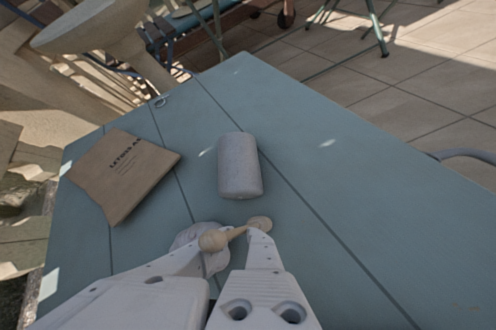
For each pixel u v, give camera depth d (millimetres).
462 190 128
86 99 553
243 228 101
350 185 154
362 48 922
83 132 517
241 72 294
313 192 161
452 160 555
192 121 271
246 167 152
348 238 136
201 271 72
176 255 70
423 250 120
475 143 558
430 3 923
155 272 56
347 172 160
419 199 134
